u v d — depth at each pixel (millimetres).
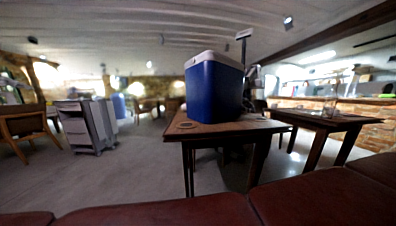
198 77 478
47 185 778
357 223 262
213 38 2647
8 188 719
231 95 554
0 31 1757
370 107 1328
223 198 377
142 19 1856
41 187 754
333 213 294
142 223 284
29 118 1057
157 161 1222
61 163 1068
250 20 1896
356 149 1381
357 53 3133
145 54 3626
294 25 1903
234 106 599
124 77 6746
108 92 6163
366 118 638
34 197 669
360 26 1365
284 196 367
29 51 2632
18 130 990
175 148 1556
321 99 1950
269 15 1705
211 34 2456
